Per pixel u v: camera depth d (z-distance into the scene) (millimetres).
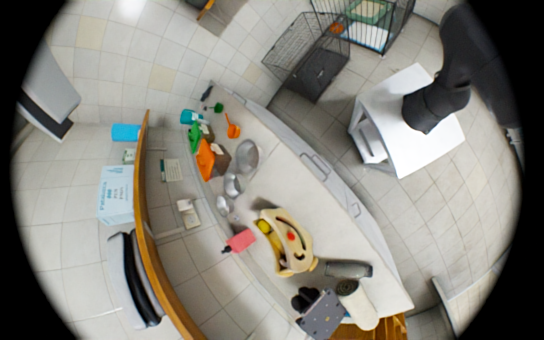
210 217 593
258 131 463
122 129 350
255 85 1147
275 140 416
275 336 195
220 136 641
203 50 569
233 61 788
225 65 780
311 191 343
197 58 593
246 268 469
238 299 313
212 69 742
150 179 477
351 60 783
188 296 224
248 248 546
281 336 199
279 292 408
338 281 258
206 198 655
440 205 325
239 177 500
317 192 331
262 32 666
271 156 430
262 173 459
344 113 943
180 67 564
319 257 315
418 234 441
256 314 277
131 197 253
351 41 710
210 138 656
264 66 999
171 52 436
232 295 319
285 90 1325
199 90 819
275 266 252
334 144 1036
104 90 243
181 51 477
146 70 403
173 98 707
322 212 320
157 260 216
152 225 343
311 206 343
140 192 277
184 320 99
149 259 151
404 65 439
